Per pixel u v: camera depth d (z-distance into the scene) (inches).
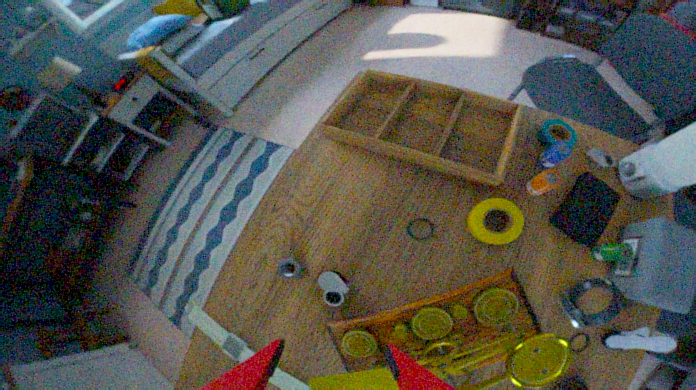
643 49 18.91
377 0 74.19
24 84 19.42
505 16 63.97
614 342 5.79
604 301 7.20
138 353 28.30
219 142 52.97
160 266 39.42
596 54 53.46
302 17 61.17
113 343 29.65
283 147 49.03
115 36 35.77
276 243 10.65
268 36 54.56
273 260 10.27
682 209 16.27
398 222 10.47
